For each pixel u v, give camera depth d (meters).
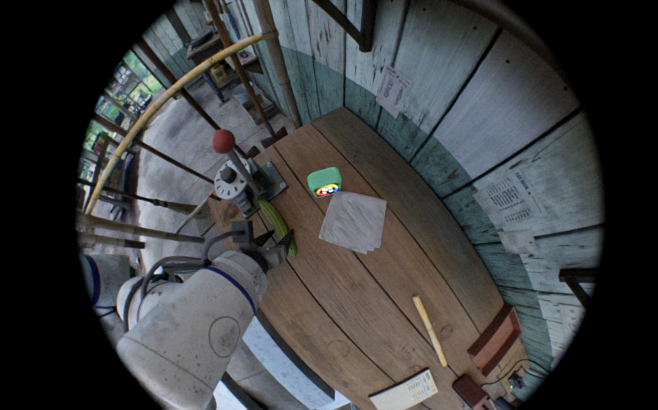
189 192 1.268
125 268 0.209
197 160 1.372
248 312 0.143
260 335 0.744
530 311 0.232
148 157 1.470
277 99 1.262
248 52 0.864
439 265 0.385
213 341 0.083
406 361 0.312
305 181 0.449
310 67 0.510
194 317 0.084
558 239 0.133
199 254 1.106
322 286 0.376
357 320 0.352
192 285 0.110
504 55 0.087
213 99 1.687
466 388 0.215
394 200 0.434
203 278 0.124
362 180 0.449
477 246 0.392
